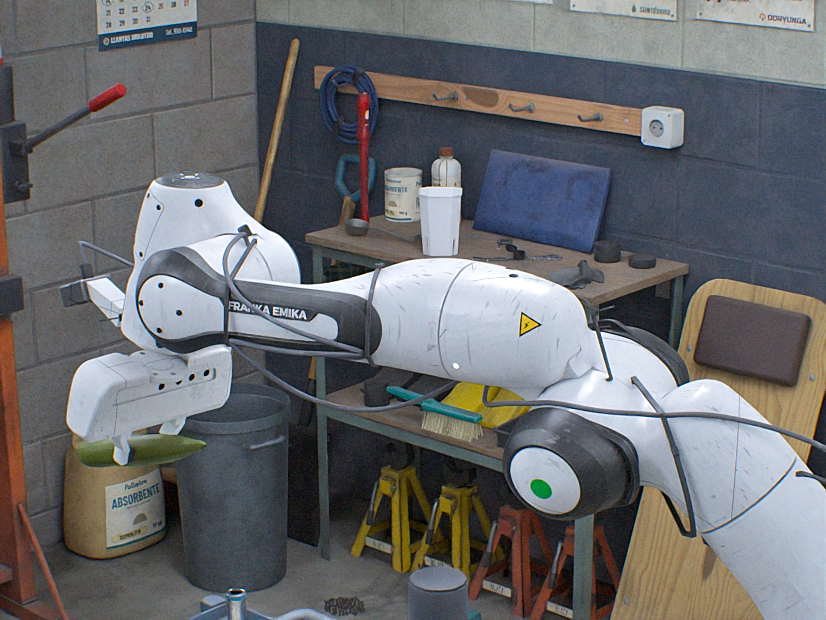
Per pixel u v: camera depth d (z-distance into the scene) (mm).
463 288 1562
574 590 3956
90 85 4416
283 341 1600
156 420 1839
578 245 4092
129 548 4520
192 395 1867
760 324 3808
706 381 1518
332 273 4419
